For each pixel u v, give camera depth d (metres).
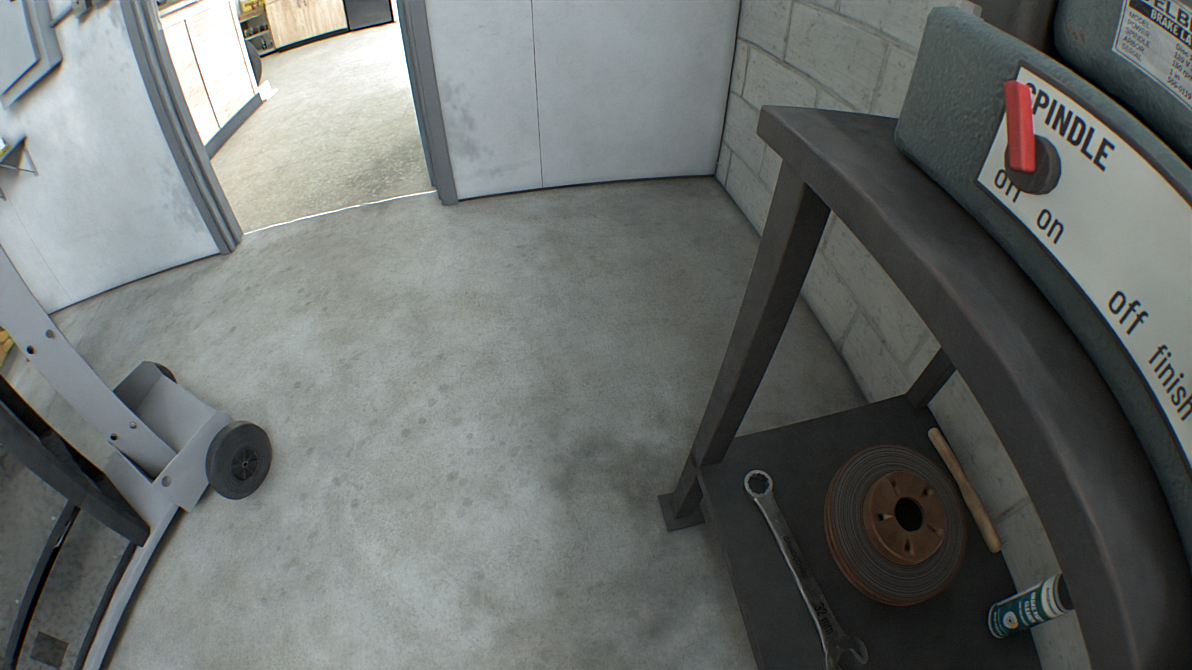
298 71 3.437
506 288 1.339
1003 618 0.456
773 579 0.591
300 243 1.533
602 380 1.128
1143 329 0.110
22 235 1.023
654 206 1.609
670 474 0.968
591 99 1.438
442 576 0.825
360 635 0.735
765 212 1.434
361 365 1.162
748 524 0.649
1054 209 0.157
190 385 1.112
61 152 0.914
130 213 1.242
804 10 0.943
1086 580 0.104
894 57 0.719
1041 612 0.382
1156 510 0.098
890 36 0.706
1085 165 0.129
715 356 1.172
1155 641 0.059
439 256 1.442
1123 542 0.096
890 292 0.928
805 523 0.643
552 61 1.313
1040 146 0.146
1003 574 0.534
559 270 1.386
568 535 0.885
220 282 1.415
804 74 1.046
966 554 0.572
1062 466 0.128
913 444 0.718
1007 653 0.443
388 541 0.866
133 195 1.197
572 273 1.377
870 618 0.535
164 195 1.256
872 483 0.655
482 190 1.629
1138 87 0.111
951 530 0.585
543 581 0.825
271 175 1.944
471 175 1.574
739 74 1.370
